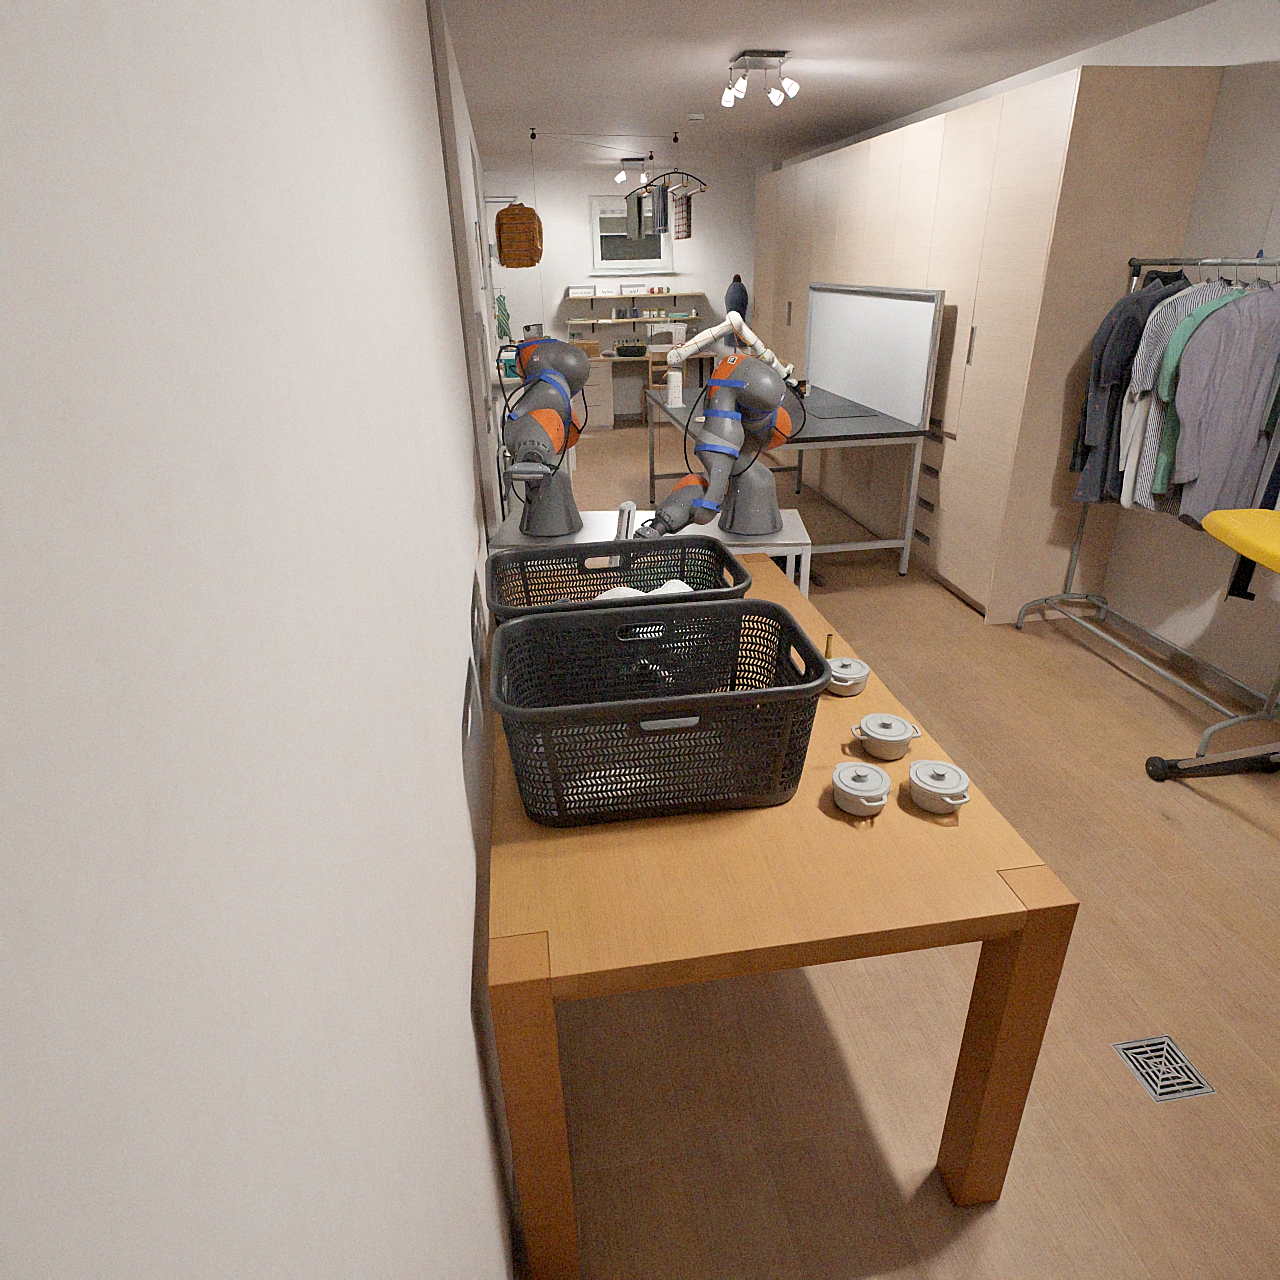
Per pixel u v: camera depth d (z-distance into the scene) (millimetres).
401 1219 609
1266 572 2783
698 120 5209
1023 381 3514
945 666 3593
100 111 292
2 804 208
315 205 620
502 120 5254
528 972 1146
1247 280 3069
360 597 657
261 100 499
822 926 1211
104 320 282
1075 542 3783
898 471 4760
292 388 511
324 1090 451
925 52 3767
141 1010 266
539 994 1148
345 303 701
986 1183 1534
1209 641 3388
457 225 3110
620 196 8470
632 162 7425
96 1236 231
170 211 346
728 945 1182
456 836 1155
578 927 1222
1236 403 2720
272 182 507
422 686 954
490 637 2406
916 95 4791
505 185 8181
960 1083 1499
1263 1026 1902
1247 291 2760
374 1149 548
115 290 292
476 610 1933
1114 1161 1629
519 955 1175
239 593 388
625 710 1303
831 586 4493
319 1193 428
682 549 2084
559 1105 1254
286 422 492
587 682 1691
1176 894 2296
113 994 251
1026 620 4005
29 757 220
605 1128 1717
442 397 1537
